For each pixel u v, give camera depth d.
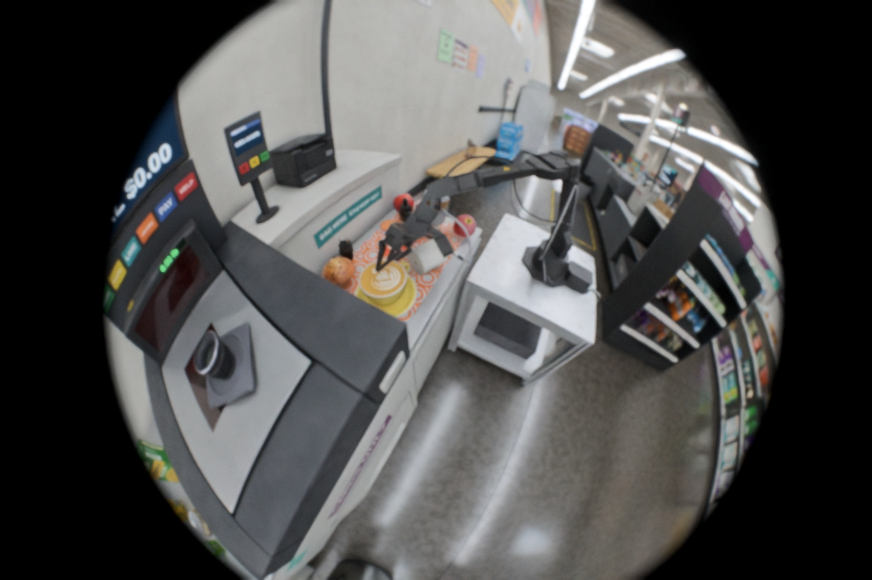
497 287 0.665
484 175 0.402
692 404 0.865
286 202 0.430
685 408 0.861
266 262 0.307
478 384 1.046
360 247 0.619
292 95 0.345
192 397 0.137
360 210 0.598
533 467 0.789
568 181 0.437
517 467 0.794
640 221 1.194
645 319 1.018
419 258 0.520
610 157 2.284
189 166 0.135
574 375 1.097
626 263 1.498
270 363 0.211
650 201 1.283
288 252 0.407
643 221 1.175
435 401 0.978
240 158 0.222
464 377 1.062
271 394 0.189
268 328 0.238
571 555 0.385
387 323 0.268
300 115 0.434
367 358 0.238
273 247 0.354
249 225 0.373
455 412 0.954
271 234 0.353
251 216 0.397
